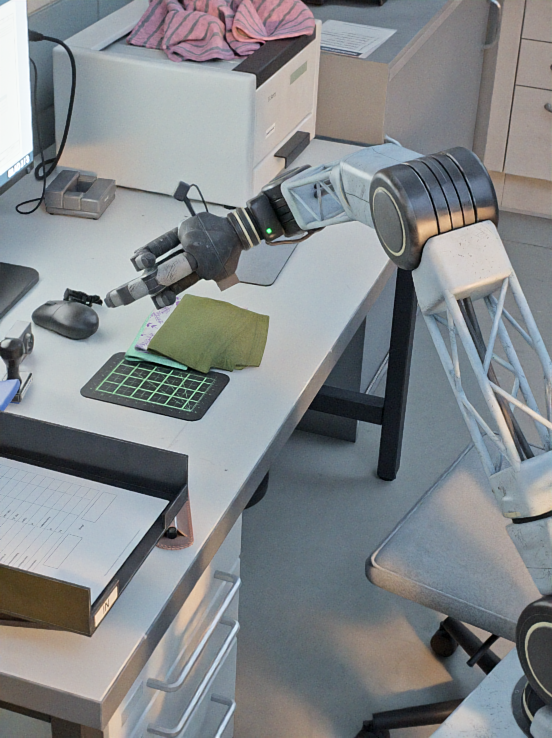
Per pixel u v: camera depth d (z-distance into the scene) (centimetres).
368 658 250.0
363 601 264.0
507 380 340.3
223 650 173.4
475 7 367.9
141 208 240.0
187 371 191.3
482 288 145.3
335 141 278.6
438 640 249.7
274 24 255.8
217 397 185.9
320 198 173.9
